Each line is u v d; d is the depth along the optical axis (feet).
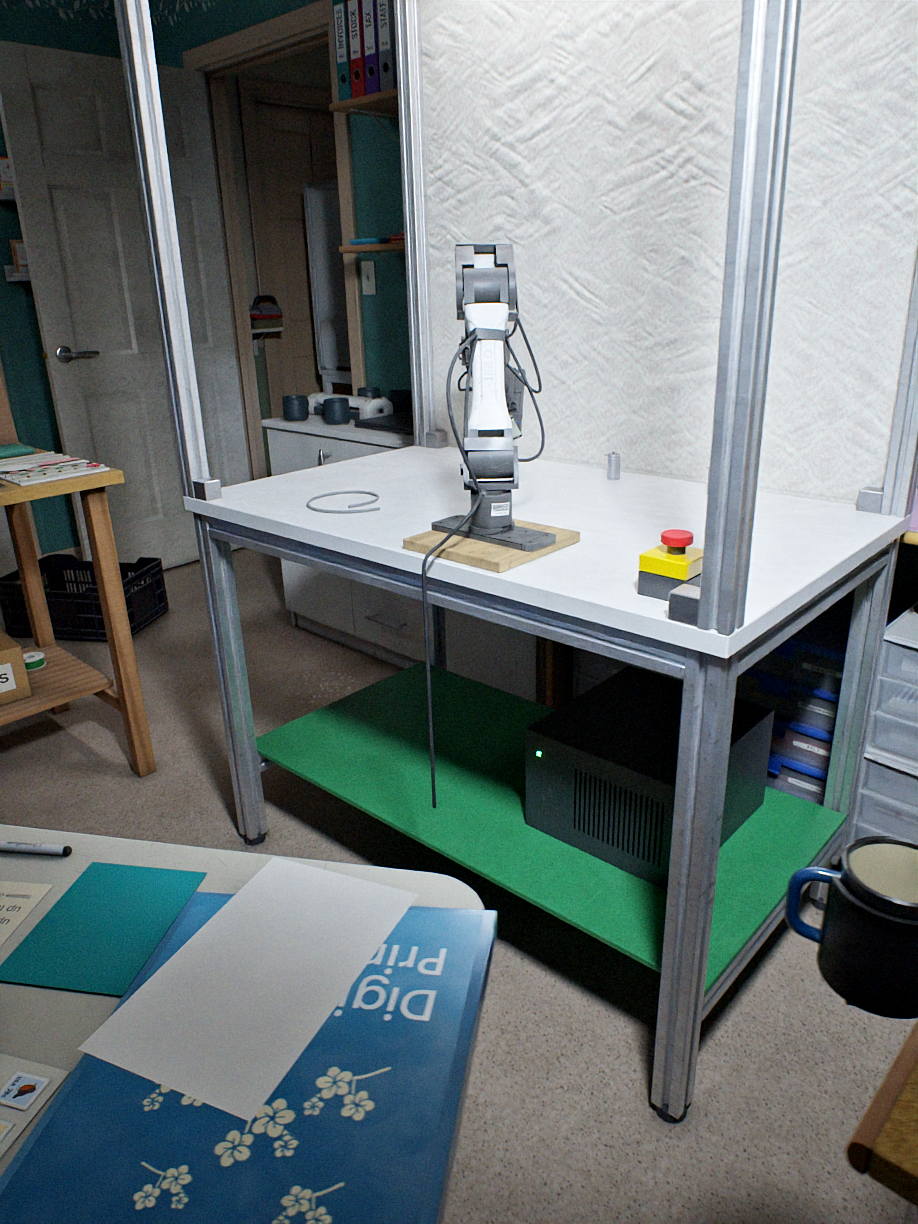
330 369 14.397
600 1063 4.572
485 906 5.751
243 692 6.020
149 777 7.363
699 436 5.431
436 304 6.553
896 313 4.481
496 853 5.038
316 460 9.145
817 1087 4.392
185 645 10.044
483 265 4.480
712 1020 4.816
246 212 13.672
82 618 10.103
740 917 4.480
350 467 6.232
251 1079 1.729
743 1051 4.615
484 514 4.182
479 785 5.718
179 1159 1.572
